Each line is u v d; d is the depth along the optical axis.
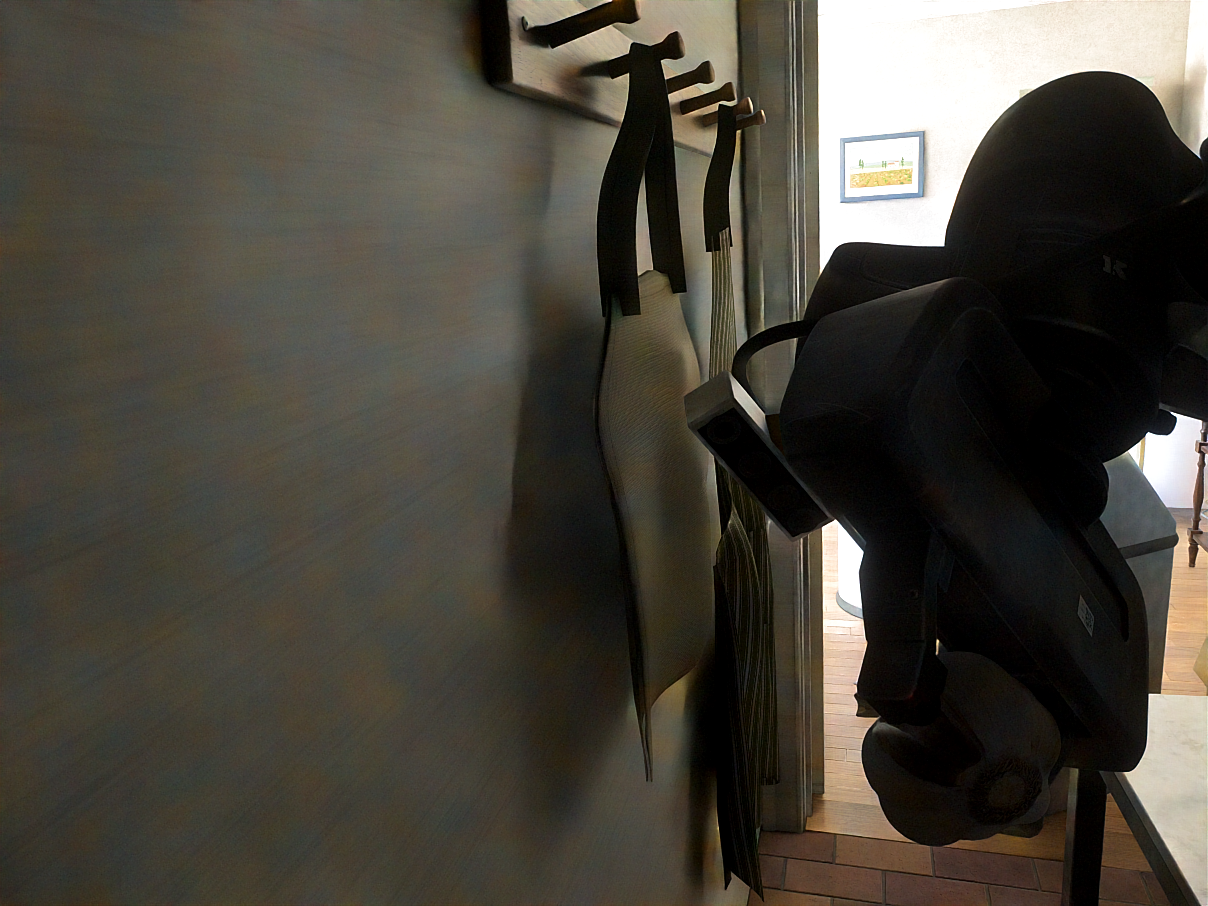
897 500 0.250
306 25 0.392
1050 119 0.375
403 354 0.475
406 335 0.478
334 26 0.413
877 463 0.241
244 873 0.356
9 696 0.258
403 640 0.477
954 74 4.958
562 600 0.725
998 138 0.390
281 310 0.376
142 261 0.304
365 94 0.438
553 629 0.704
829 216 5.318
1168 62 4.675
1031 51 4.831
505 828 0.612
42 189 0.267
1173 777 0.897
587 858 0.793
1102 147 0.356
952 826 0.252
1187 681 2.578
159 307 0.312
